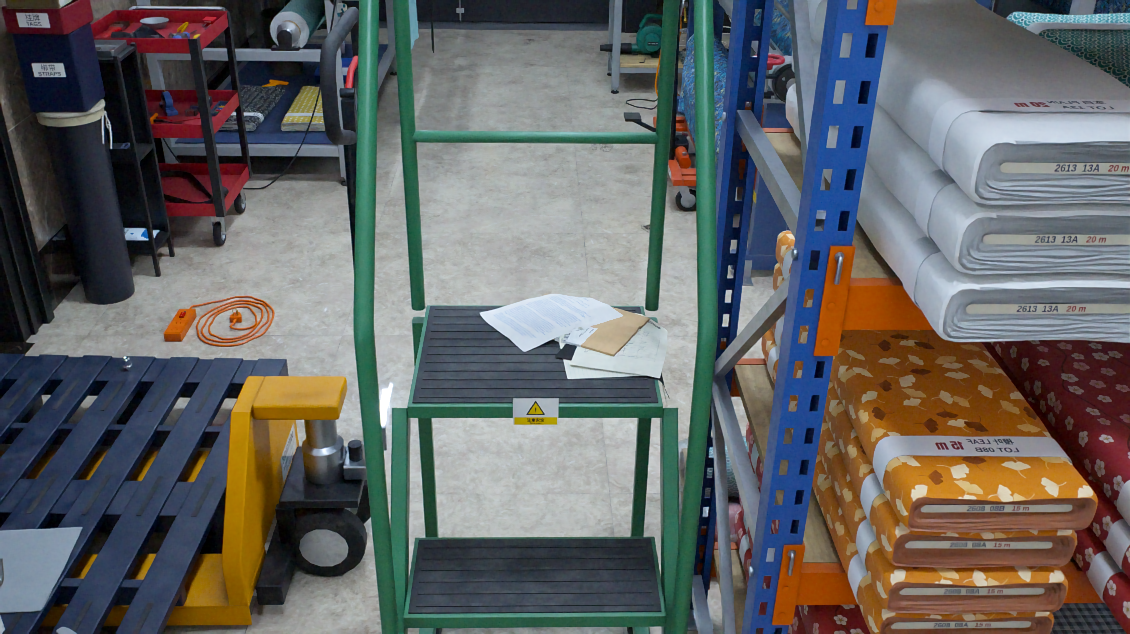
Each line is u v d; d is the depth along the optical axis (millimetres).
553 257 3813
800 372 1683
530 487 2625
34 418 2567
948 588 1275
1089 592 1474
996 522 1219
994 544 1257
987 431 1305
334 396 2179
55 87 3071
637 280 3659
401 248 3859
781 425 1319
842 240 1195
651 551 1670
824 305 1232
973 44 1294
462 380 1645
